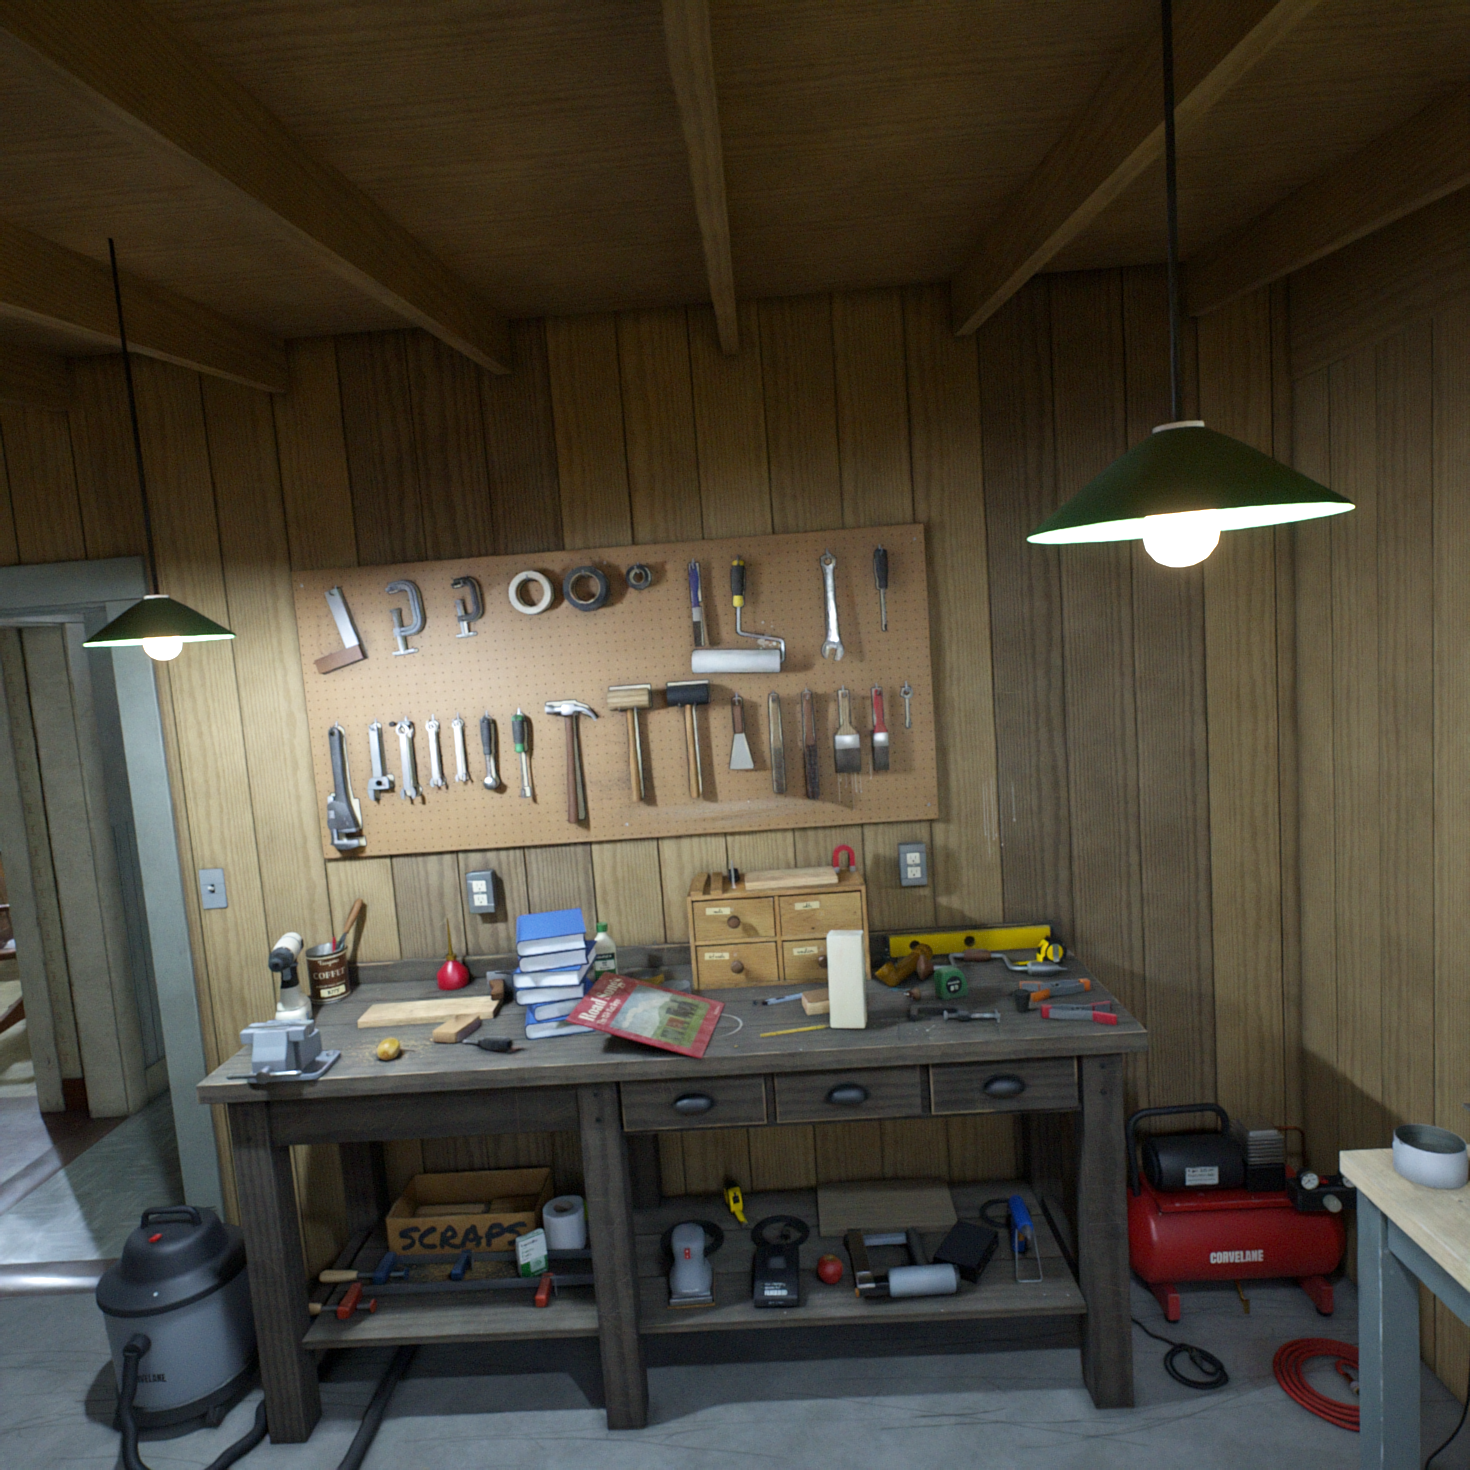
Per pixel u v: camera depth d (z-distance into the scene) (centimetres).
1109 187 152.0
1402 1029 233.3
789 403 266.1
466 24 118.2
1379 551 229.4
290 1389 232.8
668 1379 246.0
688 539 270.5
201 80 118.8
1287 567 266.4
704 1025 233.1
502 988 259.3
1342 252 235.6
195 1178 292.0
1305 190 203.3
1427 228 206.1
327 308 241.1
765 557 268.0
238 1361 247.7
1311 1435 216.0
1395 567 224.1
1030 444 265.2
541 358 267.0
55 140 140.3
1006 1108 220.7
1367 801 241.0
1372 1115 248.0
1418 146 169.1
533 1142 289.6
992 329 262.5
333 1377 255.2
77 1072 424.8
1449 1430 214.7
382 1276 252.6
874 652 269.7
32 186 155.5
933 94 147.3
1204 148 178.3
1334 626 249.8
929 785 272.9
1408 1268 164.1
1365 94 159.7
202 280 210.9
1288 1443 214.4
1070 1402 229.8
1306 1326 248.1
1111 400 263.5
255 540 274.3
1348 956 253.7
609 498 270.1
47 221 170.7
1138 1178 260.0
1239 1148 259.5
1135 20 129.7
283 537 274.0
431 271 202.9
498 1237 263.3
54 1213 343.8
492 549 272.6
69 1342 276.2
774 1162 287.9
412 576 271.5
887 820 274.2
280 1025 221.1
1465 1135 213.9
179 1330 236.3
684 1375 247.0
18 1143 398.4
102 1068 413.4
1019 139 167.4
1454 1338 222.2
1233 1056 280.4
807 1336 257.4
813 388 265.6
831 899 256.1
